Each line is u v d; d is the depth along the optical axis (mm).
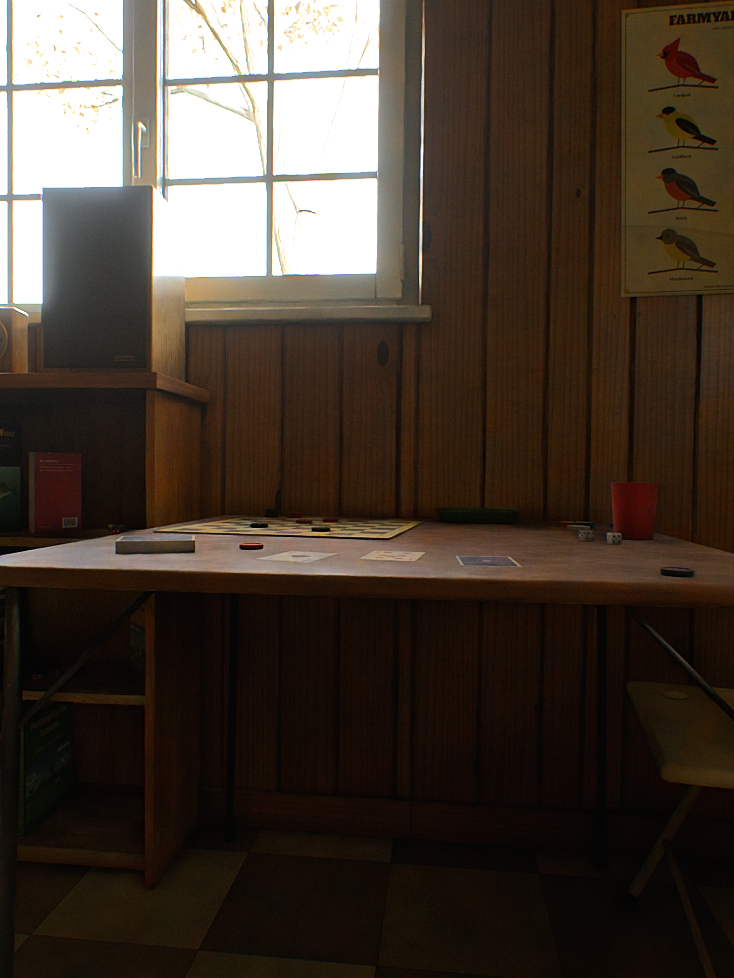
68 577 669
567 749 1494
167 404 1372
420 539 998
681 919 1264
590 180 1465
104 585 666
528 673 1499
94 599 1595
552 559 775
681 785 1468
